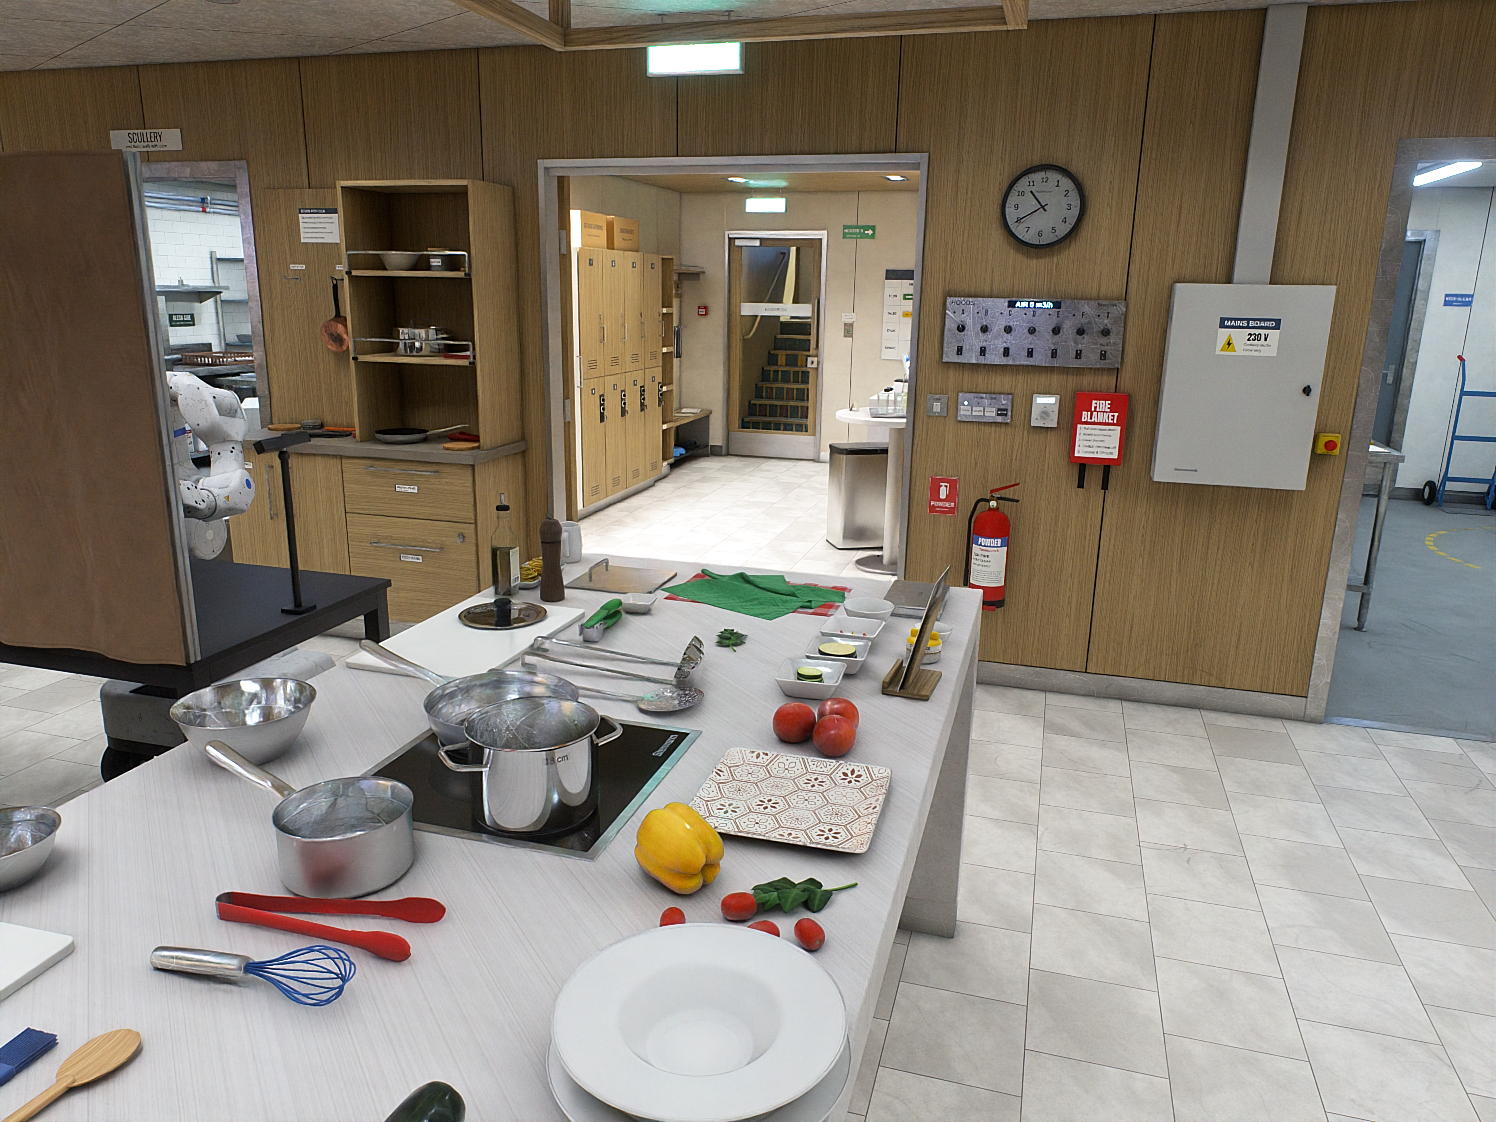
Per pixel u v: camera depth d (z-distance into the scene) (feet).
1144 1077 7.362
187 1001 3.433
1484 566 21.699
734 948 3.462
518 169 14.838
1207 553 13.437
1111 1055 7.569
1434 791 11.725
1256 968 8.579
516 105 14.623
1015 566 14.177
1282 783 11.851
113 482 7.086
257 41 14.454
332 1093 3.056
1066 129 12.733
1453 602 19.073
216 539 10.679
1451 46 11.462
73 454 7.160
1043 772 12.015
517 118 14.663
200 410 9.720
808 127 13.582
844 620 7.159
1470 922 9.267
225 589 9.194
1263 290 12.123
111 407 6.962
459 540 14.765
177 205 30.481
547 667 6.480
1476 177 24.611
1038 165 12.781
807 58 13.384
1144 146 12.538
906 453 14.193
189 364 30.544
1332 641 13.244
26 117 17.005
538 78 14.442
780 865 4.306
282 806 4.170
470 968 3.624
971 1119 6.960
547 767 4.406
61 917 3.869
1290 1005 8.138
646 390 27.126
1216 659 13.719
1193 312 12.386
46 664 7.863
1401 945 8.919
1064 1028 7.838
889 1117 6.964
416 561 15.143
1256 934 9.036
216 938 3.763
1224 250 12.560
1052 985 8.322
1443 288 27.309
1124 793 11.545
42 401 7.183
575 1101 2.955
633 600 7.748
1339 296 12.333
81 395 6.994
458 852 4.359
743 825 4.569
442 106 14.936
